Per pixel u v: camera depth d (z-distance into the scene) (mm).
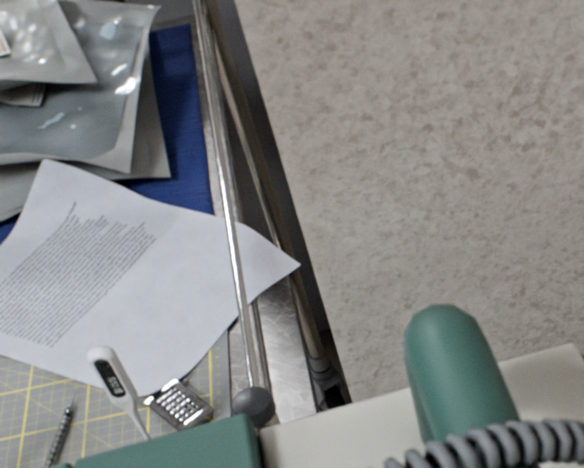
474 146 386
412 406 260
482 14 347
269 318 1461
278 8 327
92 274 896
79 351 828
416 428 255
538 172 403
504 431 175
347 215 395
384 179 387
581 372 262
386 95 361
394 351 457
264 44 335
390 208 398
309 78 348
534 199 413
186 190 966
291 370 1386
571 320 472
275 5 326
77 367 816
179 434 252
